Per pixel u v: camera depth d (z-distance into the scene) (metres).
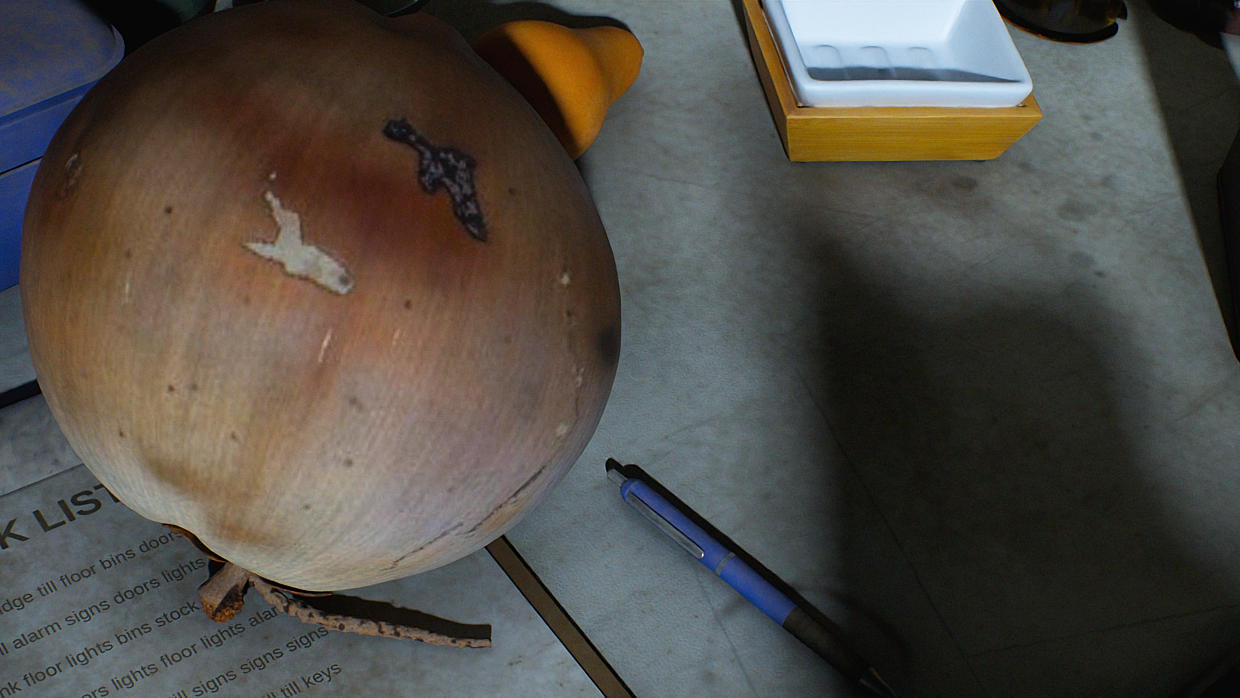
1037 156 0.901
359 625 0.638
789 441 0.745
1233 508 0.753
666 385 0.757
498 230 0.555
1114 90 0.950
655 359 0.767
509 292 0.555
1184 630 0.704
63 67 0.699
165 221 0.535
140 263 0.537
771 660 0.668
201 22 0.583
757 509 0.717
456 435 0.555
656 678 0.655
